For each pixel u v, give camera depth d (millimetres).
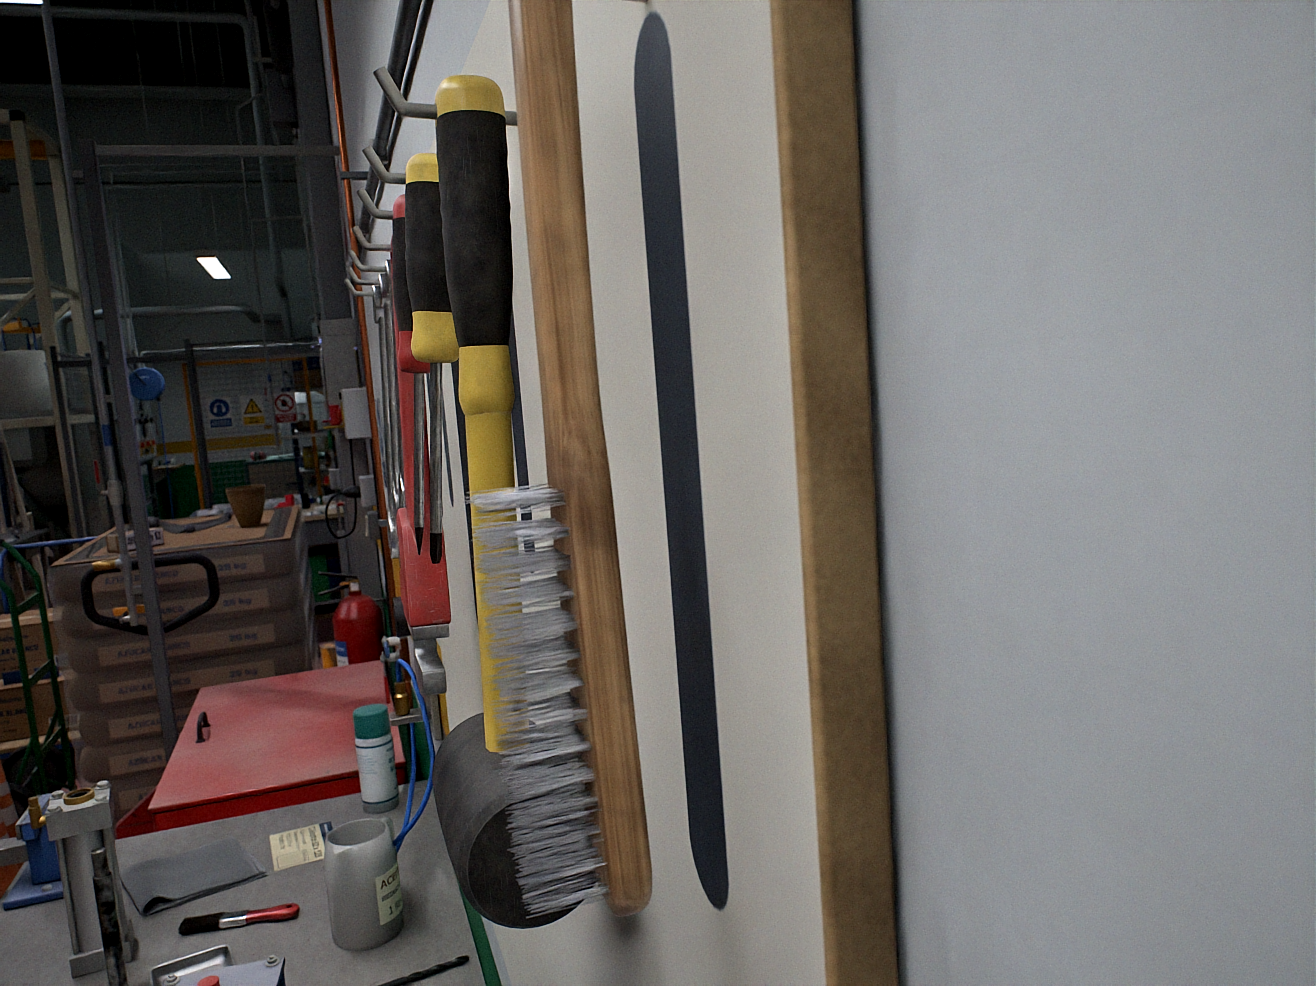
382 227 1565
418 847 1666
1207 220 131
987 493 182
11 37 16510
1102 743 161
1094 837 165
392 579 1766
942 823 209
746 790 259
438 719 1509
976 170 175
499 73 461
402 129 1107
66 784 4348
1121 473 151
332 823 1786
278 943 1402
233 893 1556
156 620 2799
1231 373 130
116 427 9601
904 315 202
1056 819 174
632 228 298
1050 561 168
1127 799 157
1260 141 123
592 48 317
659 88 263
